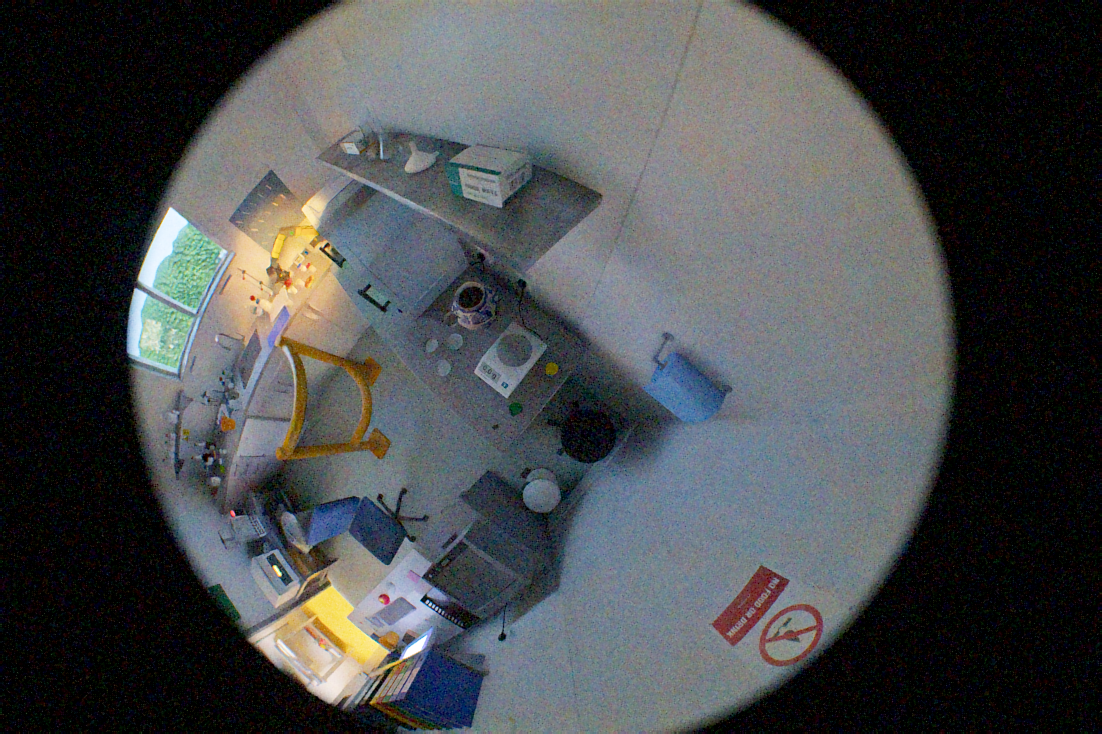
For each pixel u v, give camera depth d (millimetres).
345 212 742
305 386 908
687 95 153
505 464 1766
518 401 1008
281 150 578
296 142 637
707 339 553
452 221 395
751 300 360
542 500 1352
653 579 475
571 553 989
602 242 550
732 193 238
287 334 1171
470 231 387
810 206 150
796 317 291
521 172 370
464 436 1818
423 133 509
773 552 240
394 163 474
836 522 146
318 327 1437
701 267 402
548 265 820
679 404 631
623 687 155
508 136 402
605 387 1637
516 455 1787
